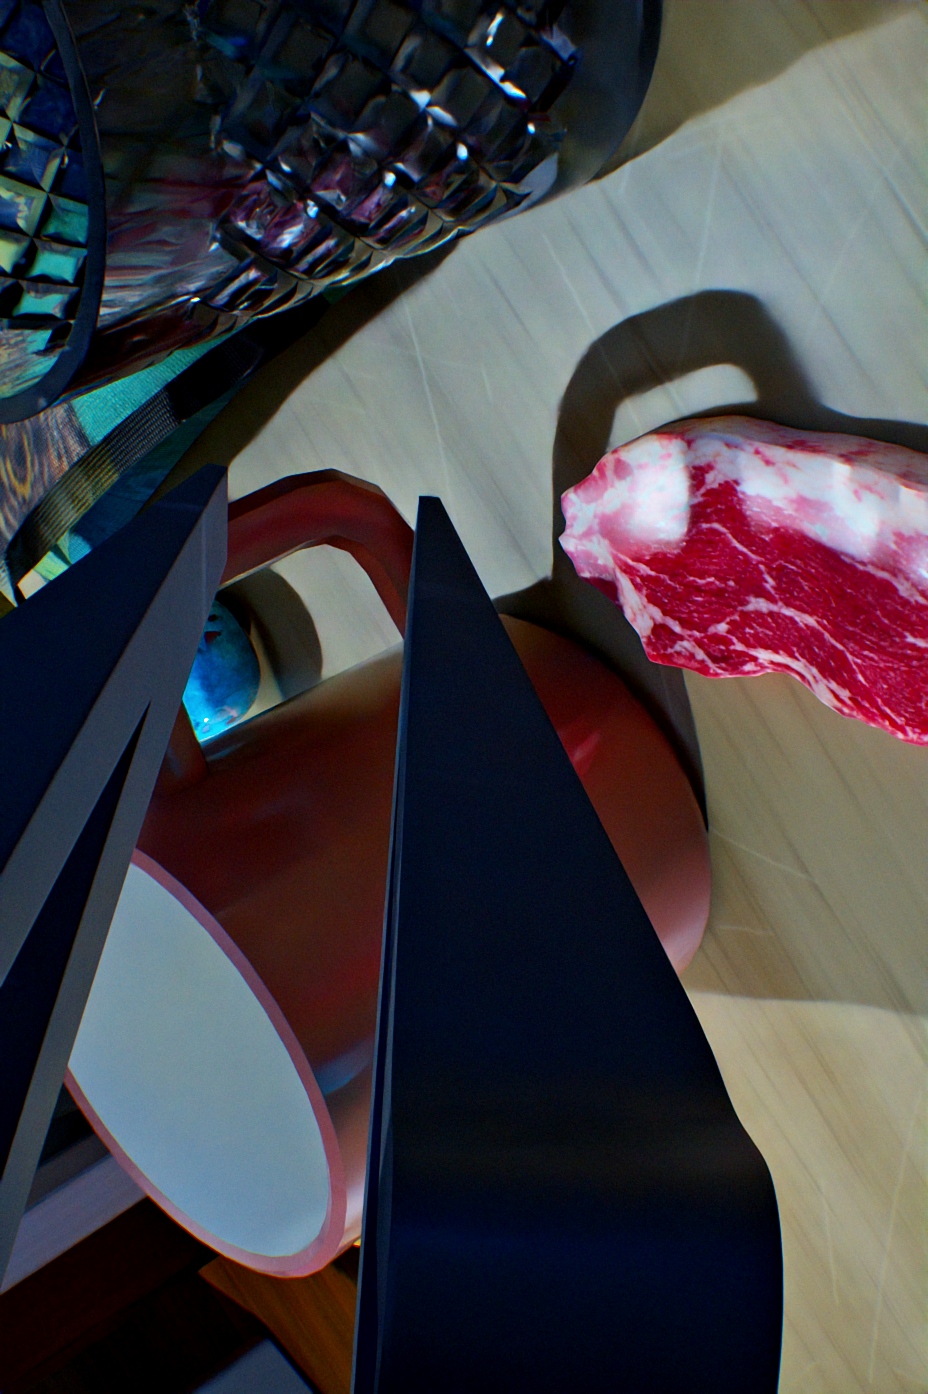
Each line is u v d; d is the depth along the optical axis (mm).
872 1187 372
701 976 382
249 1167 363
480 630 148
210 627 424
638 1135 111
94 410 361
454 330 358
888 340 295
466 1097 115
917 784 326
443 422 369
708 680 349
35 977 146
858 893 345
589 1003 122
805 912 355
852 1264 385
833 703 318
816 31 281
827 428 310
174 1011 376
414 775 136
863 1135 368
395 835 150
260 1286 2362
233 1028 381
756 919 365
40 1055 145
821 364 305
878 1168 368
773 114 293
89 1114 364
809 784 342
